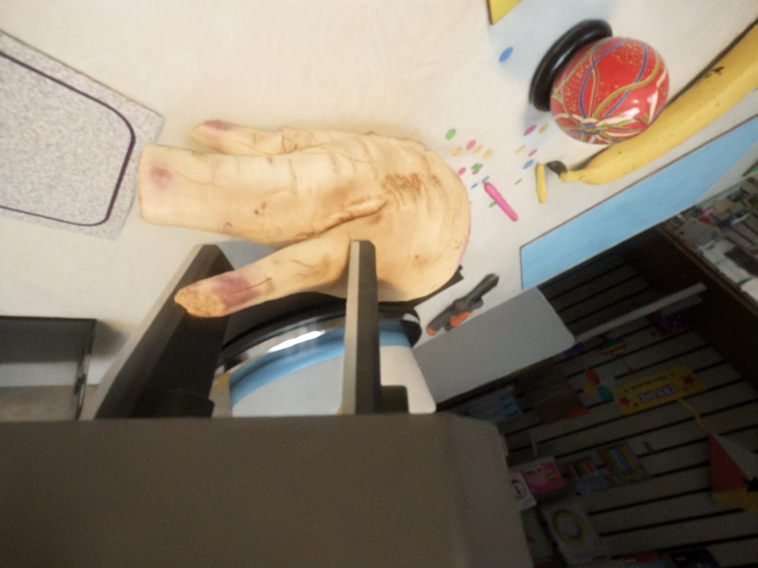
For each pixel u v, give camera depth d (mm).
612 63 126
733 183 448
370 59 124
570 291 1905
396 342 271
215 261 93
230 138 119
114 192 132
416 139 168
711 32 176
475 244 314
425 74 138
